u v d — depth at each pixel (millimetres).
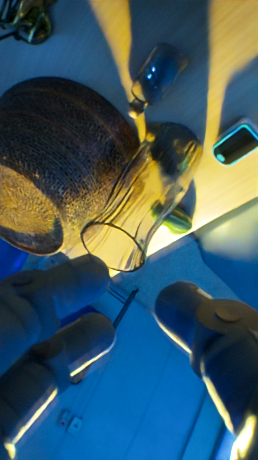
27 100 300
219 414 2825
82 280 85
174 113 304
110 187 366
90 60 277
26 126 302
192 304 82
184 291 87
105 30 234
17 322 68
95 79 300
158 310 92
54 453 2005
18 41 273
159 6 188
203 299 82
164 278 2121
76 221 376
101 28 233
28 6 172
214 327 70
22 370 82
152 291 2345
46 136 305
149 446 2401
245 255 728
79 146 317
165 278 2115
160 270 2061
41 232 424
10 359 68
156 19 204
